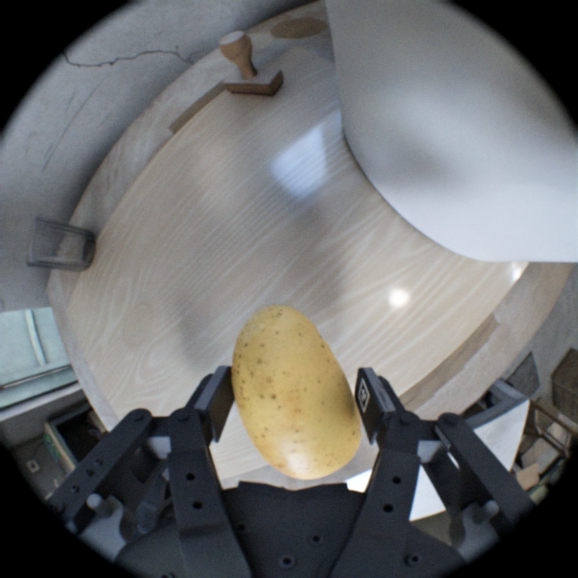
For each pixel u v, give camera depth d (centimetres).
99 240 22.4
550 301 12.3
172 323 19.9
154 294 20.3
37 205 18.1
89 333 23.8
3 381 33.5
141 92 19.3
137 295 20.9
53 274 27.3
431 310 15.4
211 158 18.5
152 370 21.0
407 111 6.1
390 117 7.3
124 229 21.2
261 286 18.0
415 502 32.7
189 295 19.4
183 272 19.4
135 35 10.0
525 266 13.0
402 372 16.0
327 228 16.8
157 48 14.1
